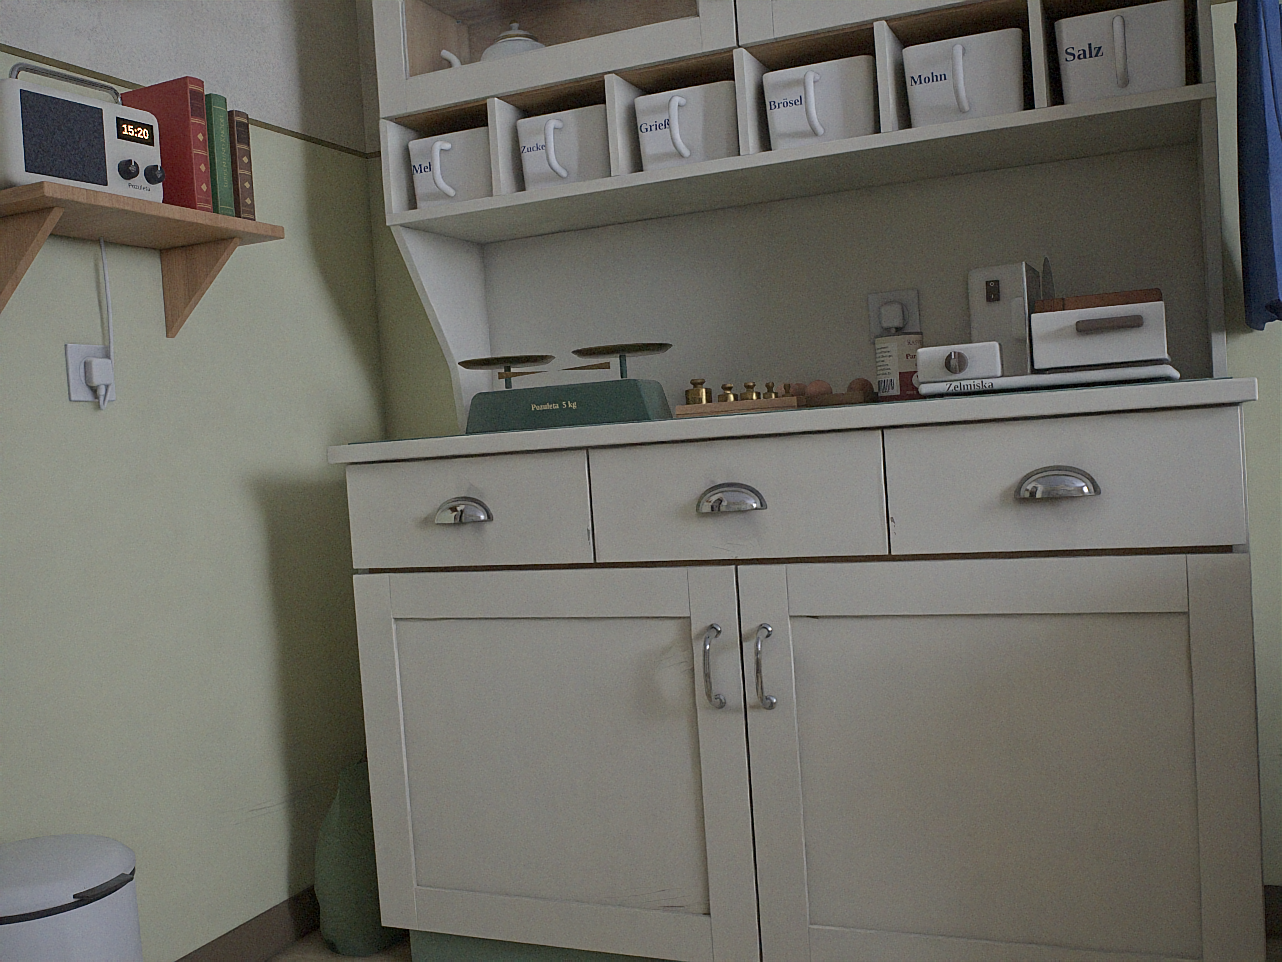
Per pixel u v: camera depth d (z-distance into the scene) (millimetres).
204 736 1985
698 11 1858
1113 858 1531
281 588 2177
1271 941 1867
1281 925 1880
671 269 2206
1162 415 1473
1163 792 1503
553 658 1834
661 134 1925
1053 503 1529
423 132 2189
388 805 1960
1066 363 1557
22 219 1598
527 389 2001
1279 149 1450
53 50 1772
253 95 2172
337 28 2408
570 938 1842
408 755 1949
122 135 1715
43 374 1732
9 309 1684
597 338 2272
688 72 1939
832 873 1680
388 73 2080
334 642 2306
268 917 2090
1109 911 1537
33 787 1679
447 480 1880
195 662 1976
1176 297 1877
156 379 1930
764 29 1815
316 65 2342
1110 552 1524
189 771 1950
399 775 1948
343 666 2327
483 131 2048
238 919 2031
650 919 1786
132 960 1507
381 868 1973
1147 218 1886
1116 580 1505
